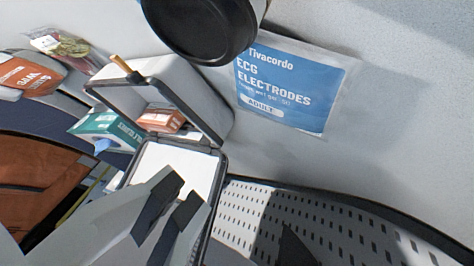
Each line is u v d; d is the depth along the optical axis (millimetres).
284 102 305
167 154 463
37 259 111
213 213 351
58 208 3739
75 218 117
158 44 378
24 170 925
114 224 126
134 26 371
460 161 289
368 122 309
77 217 117
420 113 264
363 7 209
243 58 283
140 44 401
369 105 287
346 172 425
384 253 453
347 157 388
